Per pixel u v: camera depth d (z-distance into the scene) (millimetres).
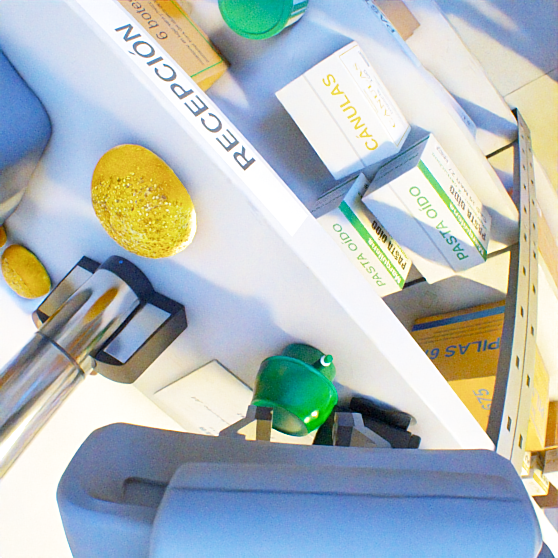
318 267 239
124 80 202
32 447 454
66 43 200
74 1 182
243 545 52
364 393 296
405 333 275
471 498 58
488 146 852
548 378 675
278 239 231
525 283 473
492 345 577
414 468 166
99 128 236
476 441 300
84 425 507
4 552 381
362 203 582
